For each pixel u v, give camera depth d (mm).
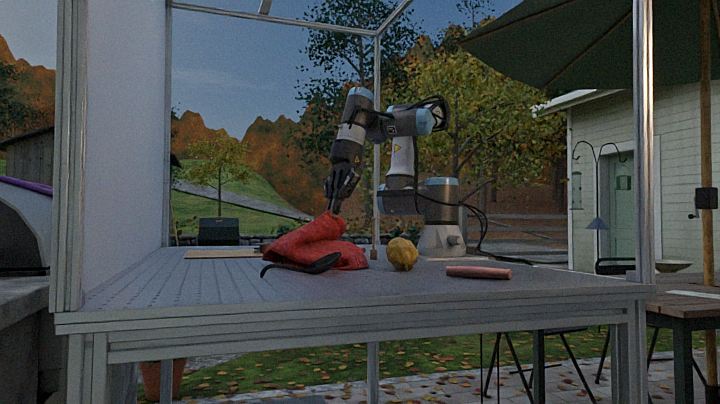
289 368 3223
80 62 517
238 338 578
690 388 1569
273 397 2692
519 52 2628
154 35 1378
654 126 6321
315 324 600
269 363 3333
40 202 1132
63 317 503
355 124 1066
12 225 934
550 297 705
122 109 873
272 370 3179
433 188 1224
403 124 1110
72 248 509
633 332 765
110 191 775
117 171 833
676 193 6009
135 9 1016
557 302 708
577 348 3802
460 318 668
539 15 2327
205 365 3278
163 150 1712
